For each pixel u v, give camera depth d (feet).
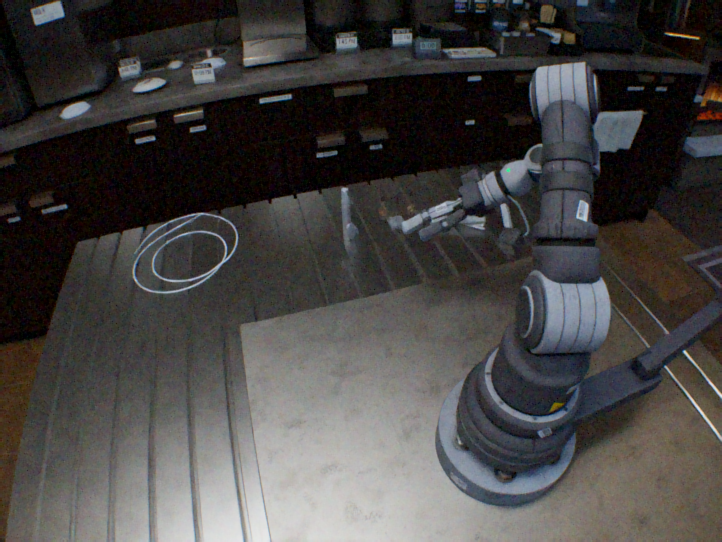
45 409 1.788
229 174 4.249
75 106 3.530
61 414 1.775
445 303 2.249
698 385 1.818
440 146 4.710
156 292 2.411
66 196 3.823
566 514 1.395
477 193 1.707
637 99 4.937
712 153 7.051
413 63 3.946
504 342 1.219
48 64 3.391
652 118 5.219
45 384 1.900
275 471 1.578
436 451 1.625
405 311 2.214
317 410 1.791
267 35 4.569
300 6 4.446
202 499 1.524
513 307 2.212
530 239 2.726
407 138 4.537
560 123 1.057
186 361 2.048
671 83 4.887
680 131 5.526
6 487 3.474
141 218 4.264
